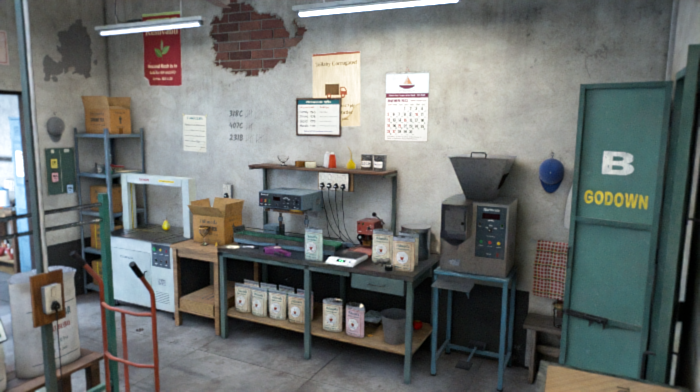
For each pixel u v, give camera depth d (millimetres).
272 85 4599
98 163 5475
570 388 1530
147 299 4812
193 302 4483
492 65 3737
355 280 3688
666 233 2943
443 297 4128
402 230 3938
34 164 2429
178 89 5095
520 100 3682
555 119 3594
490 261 3501
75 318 3029
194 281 4878
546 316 3758
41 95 4865
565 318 3329
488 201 3541
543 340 3820
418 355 4074
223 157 4949
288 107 4553
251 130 4763
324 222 4536
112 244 4937
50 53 4914
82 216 5314
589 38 3438
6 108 6375
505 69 3701
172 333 4438
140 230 5083
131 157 5507
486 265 3517
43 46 4848
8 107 6355
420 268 3688
